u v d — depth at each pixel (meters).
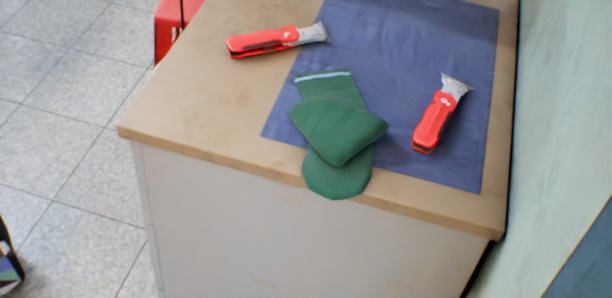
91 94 1.979
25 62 2.059
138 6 2.326
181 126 0.874
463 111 0.946
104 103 1.956
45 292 1.491
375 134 0.841
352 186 0.817
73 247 1.586
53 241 1.593
